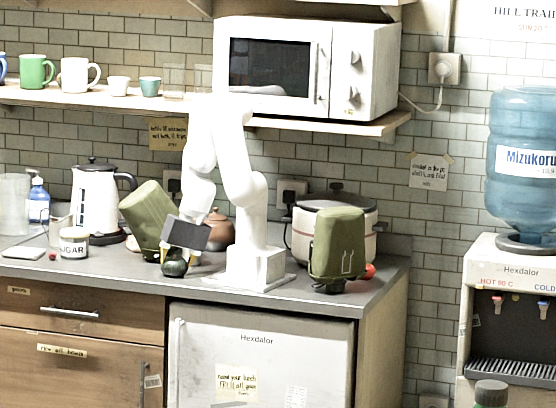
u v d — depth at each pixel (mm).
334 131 3612
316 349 3540
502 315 3727
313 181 4056
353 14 3926
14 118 4305
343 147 4010
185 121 4136
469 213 3937
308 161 4049
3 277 3781
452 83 3842
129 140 4204
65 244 3808
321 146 4029
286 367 3574
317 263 3540
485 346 3758
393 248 4009
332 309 3484
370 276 3704
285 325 3552
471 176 3915
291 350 3561
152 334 3680
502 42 3818
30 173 4325
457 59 3825
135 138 4197
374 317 3617
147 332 3684
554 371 3663
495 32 3816
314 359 3547
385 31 3666
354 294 3575
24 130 4302
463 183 3926
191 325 3631
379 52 3622
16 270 3730
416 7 3869
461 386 3697
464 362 3691
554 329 3692
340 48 3584
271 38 3634
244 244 3619
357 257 3578
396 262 3928
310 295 3550
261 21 3666
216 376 3637
